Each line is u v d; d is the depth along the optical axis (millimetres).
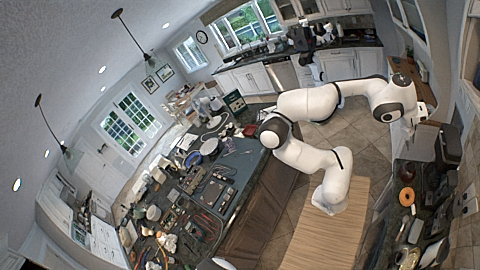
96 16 451
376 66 1704
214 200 1039
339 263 540
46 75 252
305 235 735
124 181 4141
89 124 3155
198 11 2725
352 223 647
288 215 1593
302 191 1708
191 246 862
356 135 1805
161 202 1302
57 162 2122
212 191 1105
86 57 830
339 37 2040
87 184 3107
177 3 1480
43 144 676
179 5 1611
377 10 1300
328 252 611
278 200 1432
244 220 968
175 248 870
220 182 1147
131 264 894
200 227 944
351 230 625
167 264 810
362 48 1654
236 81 3620
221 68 3672
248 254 1141
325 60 2167
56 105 752
